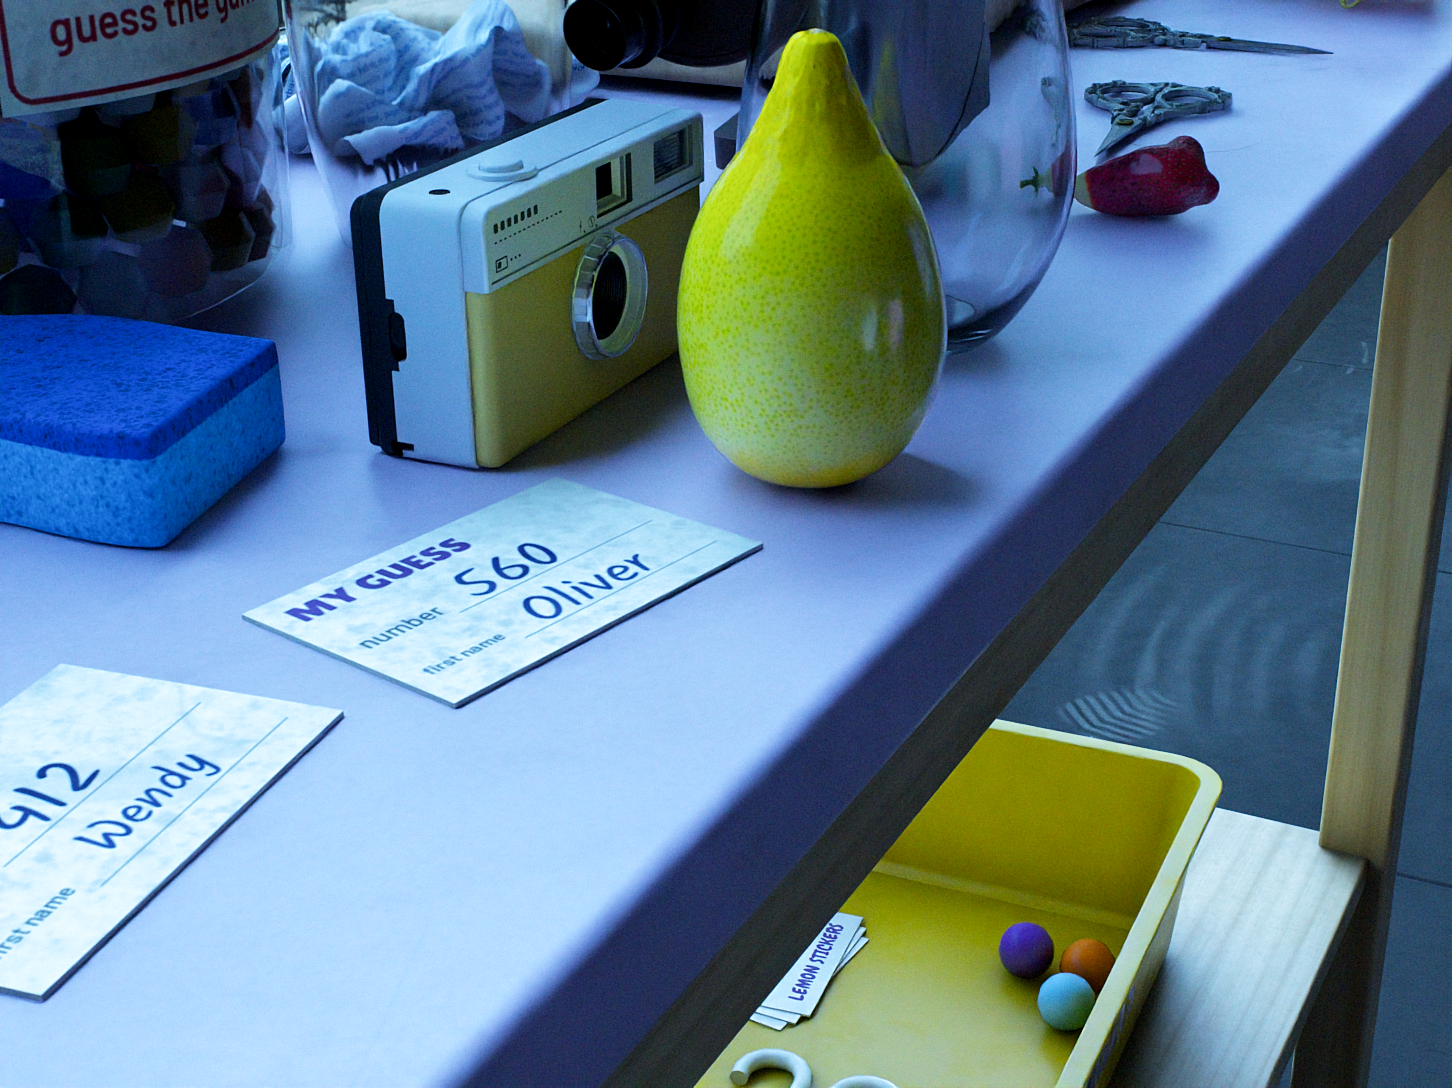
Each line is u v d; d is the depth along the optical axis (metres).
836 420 0.453
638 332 0.529
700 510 0.470
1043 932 1.196
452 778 0.365
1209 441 0.751
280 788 0.363
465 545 0.451
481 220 0.466
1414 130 0.830
